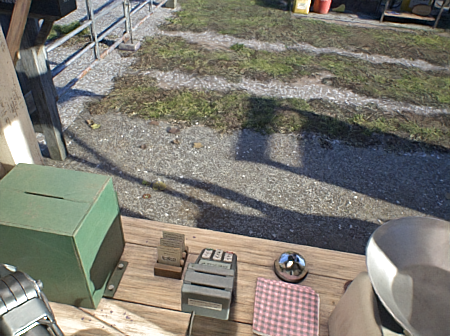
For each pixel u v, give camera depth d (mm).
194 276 636
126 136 2870
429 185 2652
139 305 803
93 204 691
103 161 2605
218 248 942
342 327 693
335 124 3241
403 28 5754
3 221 643
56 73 2866
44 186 720
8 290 473
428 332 525
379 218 2346
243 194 2435
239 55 4350
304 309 813
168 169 2586
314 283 879
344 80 3990
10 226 638
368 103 3610
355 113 3436
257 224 2230
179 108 3268
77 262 678
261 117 3234
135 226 980
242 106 3375
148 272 870
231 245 953
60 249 660
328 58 4464
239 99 3466
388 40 5202
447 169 2825
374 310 602
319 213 2344
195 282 627
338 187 2562
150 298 818
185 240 955
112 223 804
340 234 2208
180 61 4095
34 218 654
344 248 2129
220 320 789
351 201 2456
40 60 2144
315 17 5888
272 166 2696
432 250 623
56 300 787
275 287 852
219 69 3998
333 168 2732
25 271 729
